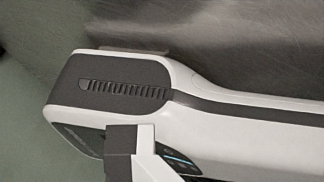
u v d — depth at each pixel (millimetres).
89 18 517
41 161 655
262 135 449
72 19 528
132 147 247
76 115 512
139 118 484
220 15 452
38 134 652
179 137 474
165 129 478
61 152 669
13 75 632
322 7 408
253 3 429
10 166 633
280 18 431
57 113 521
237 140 456
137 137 251
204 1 446
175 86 484
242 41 467
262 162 447
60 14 528
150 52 525
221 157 462
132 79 503
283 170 443
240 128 458
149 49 522
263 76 493
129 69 509
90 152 553
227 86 524
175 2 459
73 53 543
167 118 477
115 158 245
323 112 438
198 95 481
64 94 524
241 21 449
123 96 499
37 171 652
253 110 460
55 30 552
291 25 433
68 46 566
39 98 651
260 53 471
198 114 474
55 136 664
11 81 631
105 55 526
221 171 478
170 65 494
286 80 486
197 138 469
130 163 246
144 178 240
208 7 450
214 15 455
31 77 645
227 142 458
